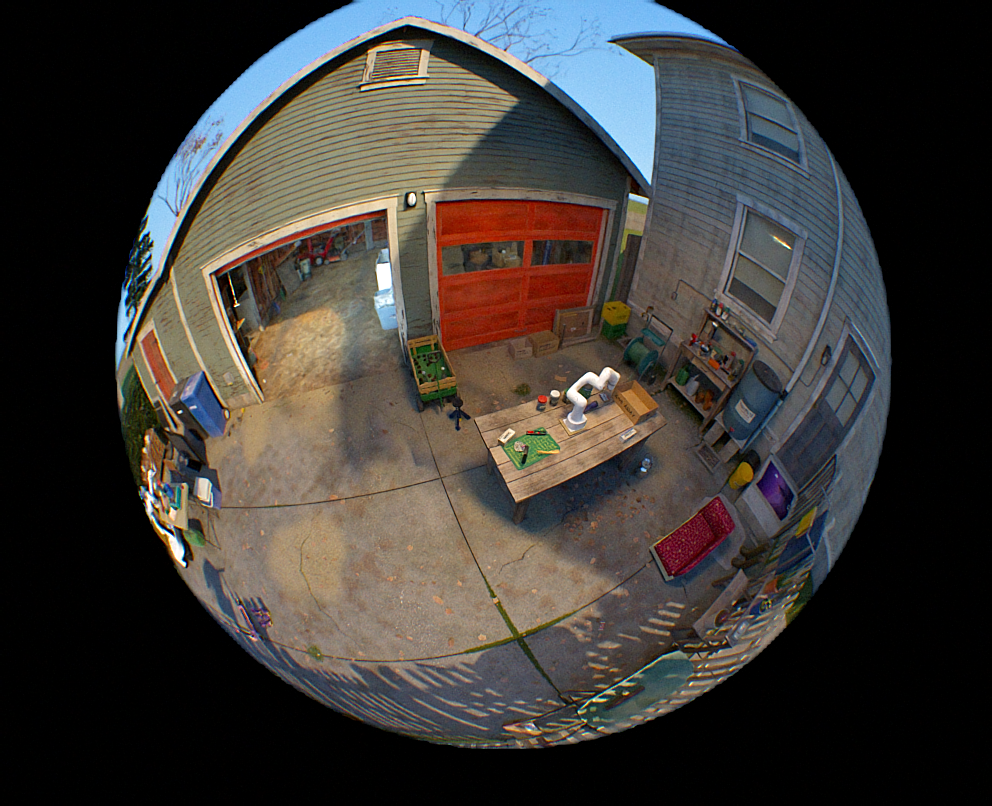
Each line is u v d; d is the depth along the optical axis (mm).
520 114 2138
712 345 2978
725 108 1131
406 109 1683
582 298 4440
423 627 1243
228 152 765
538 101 2055
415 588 1544
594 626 1271
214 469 1697
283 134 1159
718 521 1608
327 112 1283
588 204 3220
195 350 1723
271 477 2012
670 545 1622
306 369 3471
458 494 2342
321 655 596
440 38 1050
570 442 1933
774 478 1766
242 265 3187
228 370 2256
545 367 3837
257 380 3132
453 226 2924
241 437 2266
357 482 2277
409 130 1877
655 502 2233
